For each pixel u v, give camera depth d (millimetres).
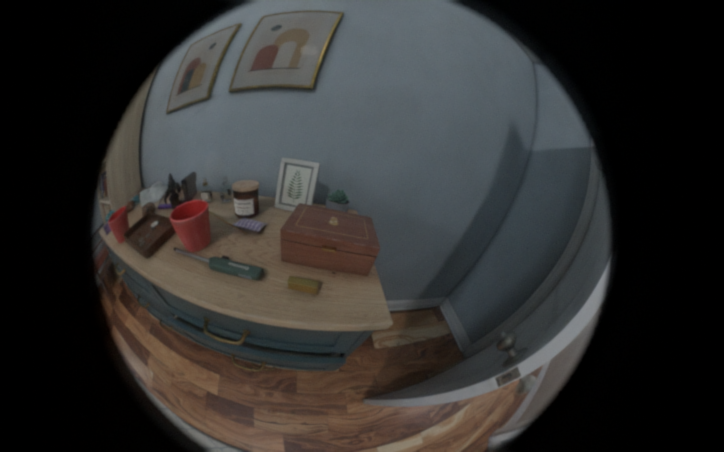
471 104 410
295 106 414
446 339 1039
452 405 500
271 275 277
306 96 397
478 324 889
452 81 353
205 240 261
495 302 802
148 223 211
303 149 517
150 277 132
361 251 304
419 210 730
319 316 236
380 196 668
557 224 373
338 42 258
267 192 592
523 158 551
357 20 172
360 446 290
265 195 598
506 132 467
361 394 622
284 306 232
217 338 213
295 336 299
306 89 379
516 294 640
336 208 501
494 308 794
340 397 587
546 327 111
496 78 264
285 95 379
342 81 376
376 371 773
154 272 145
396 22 168
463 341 957
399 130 506
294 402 495
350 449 267
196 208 260
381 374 757
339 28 204
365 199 669
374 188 644
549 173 388
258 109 388
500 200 741
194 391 234
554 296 235
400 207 710
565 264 284
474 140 522
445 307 1303
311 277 303
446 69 317
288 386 573
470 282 1099
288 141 489
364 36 240
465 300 1103
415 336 1050
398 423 440
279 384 565
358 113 459
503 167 602
